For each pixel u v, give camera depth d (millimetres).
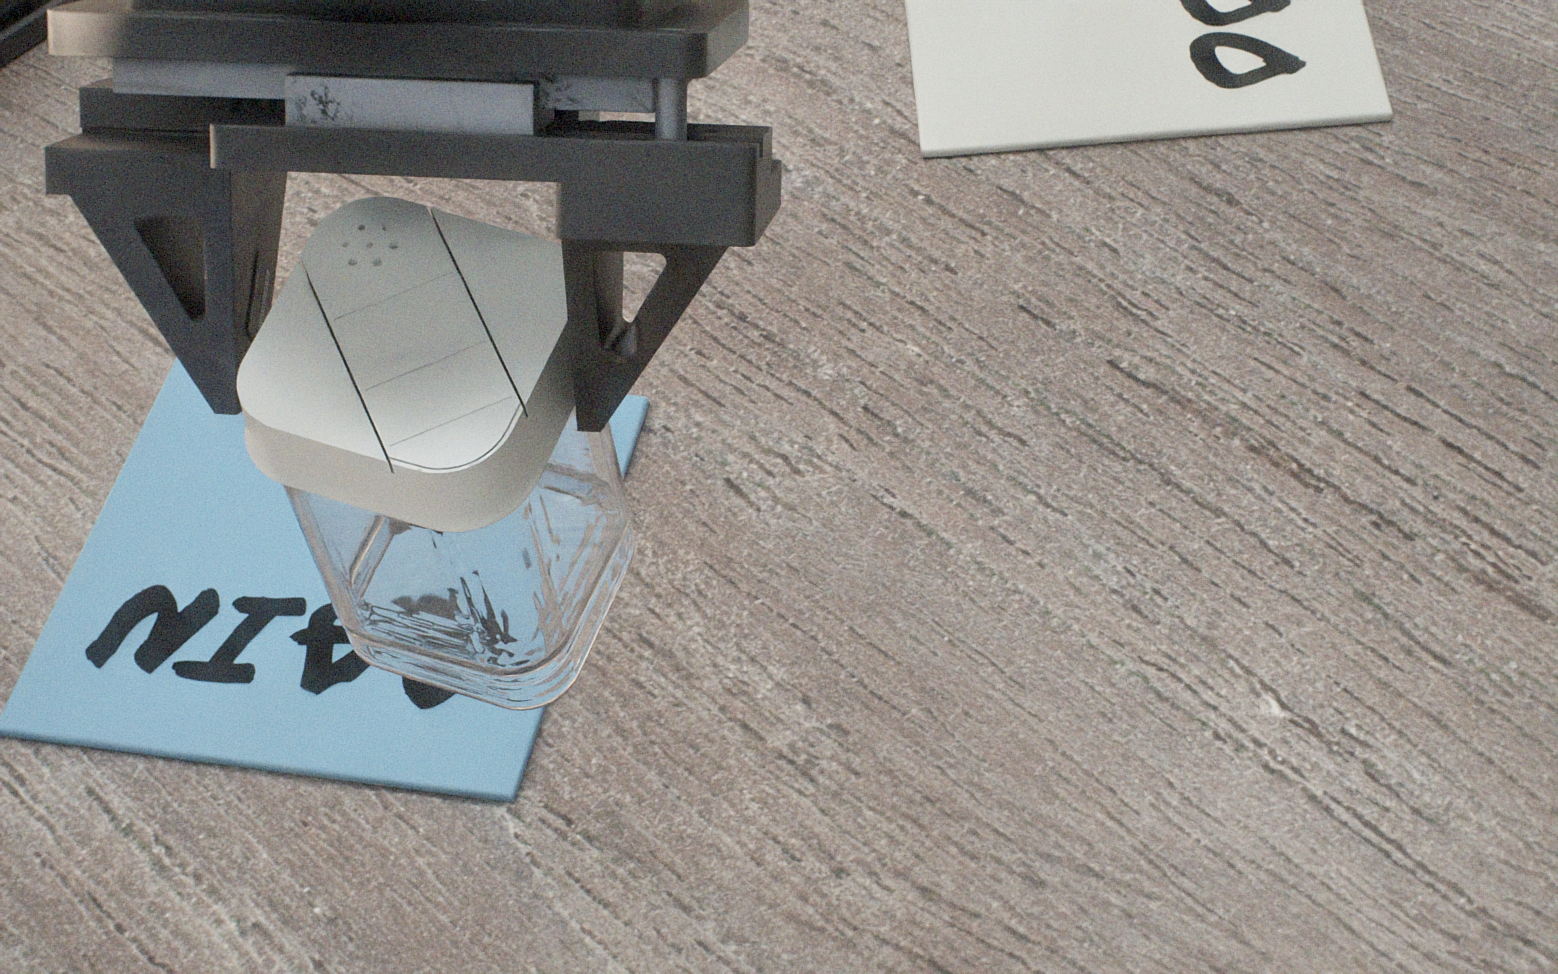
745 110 994
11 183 996
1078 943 761
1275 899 766
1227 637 826
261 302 535
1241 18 1001
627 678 831
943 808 793
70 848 804
